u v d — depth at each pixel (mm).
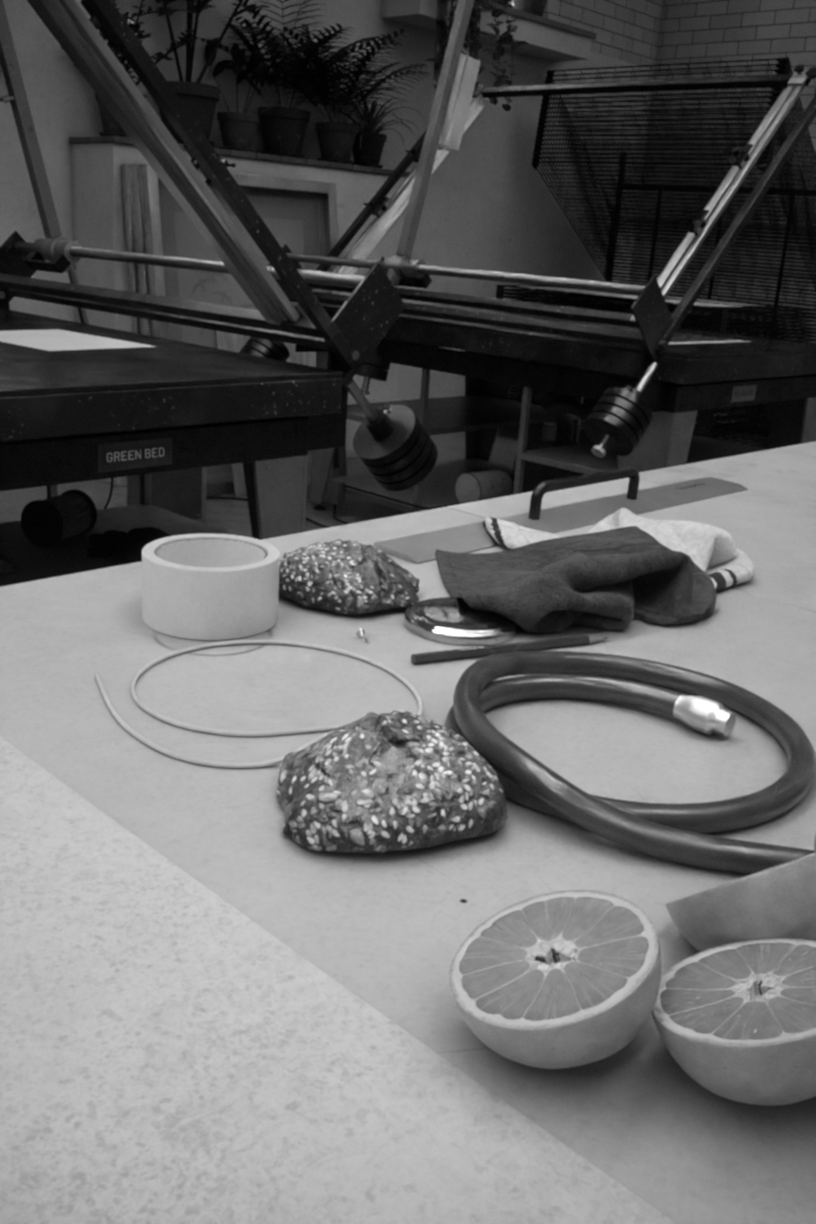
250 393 2277
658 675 730
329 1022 402
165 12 4667
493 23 5816
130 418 2092
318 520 4731
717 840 517
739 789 603
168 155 2198
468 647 786
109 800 547
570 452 4128
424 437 2675
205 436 2287
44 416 1965
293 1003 411
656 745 650
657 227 7005
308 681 708
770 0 6995
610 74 7321
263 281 2425
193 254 4941
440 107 3908
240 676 708
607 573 830
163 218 4717
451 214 6624
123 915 455
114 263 4771
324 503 4895
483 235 6871
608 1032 358
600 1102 374
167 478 4235
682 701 672
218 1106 359
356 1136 351
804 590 978
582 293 6442
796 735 638
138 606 823
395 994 421
